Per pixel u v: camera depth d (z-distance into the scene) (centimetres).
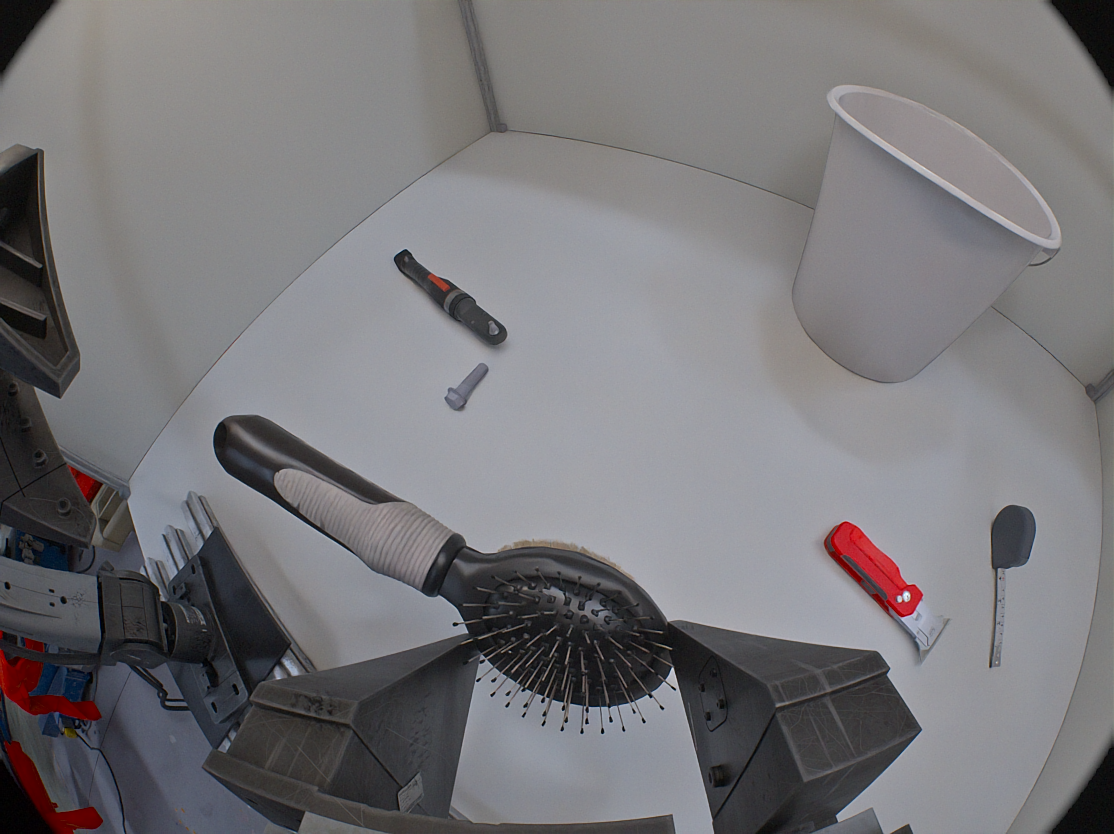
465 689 11.8
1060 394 32.5
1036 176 22.4
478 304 52.6
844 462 35.8
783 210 55.9
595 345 46.7
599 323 48.3
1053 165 18.6
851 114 29.8
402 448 43.5
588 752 27.1
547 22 53.1
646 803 24.1
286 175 52.2
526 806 25.1
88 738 79.0
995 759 15.3
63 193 22.1
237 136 41.5
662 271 51.4
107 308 36.3
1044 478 28.5
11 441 5.8
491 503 39.2
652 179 63.1
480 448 42.3
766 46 38.6
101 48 13.8
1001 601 23.9
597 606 13.6
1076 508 24.7
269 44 35.8
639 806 24.0
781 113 46.2
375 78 53.7
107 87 19.3
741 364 43.0
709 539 34.6
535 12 52.1
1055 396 32.6
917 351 32.5
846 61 33.1
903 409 37.2
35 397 7.3
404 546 13.9
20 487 5.6
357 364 50.8
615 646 13.1
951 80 23.9
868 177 24.5
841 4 26.4
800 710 5.0
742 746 6.2
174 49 24.5
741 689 6.6
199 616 29.5
